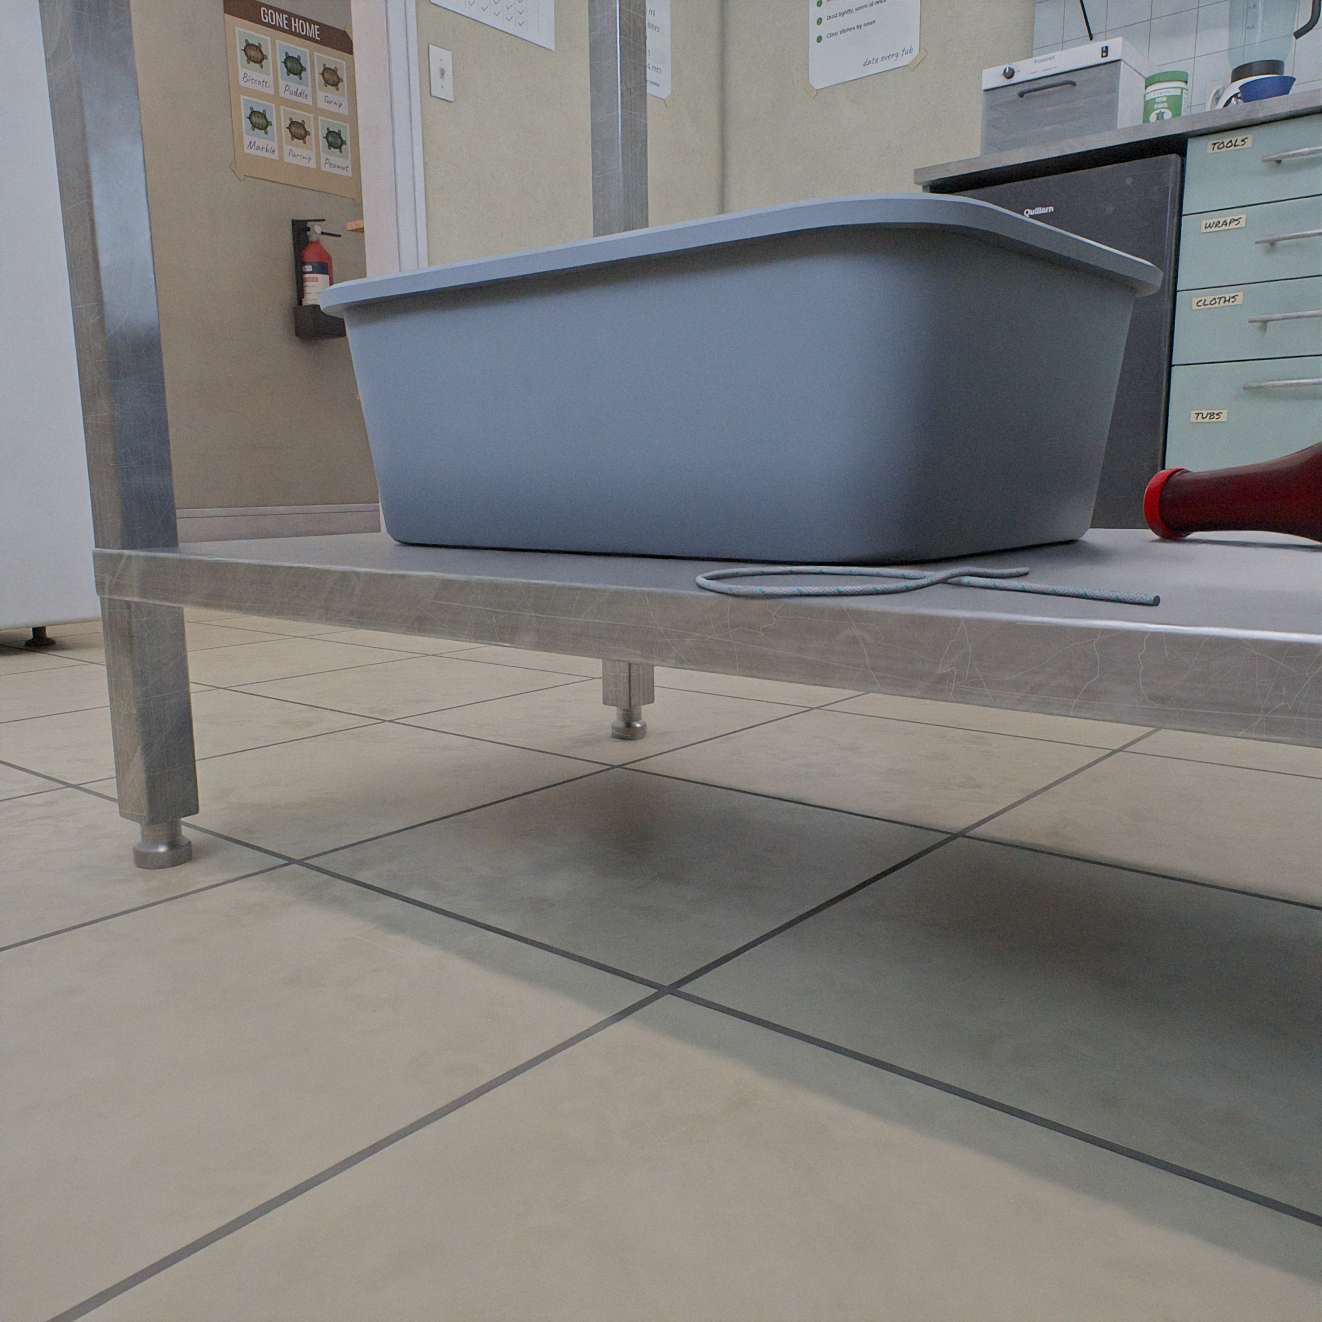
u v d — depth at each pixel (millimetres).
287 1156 430
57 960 607
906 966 585
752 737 1087
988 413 548
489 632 504
